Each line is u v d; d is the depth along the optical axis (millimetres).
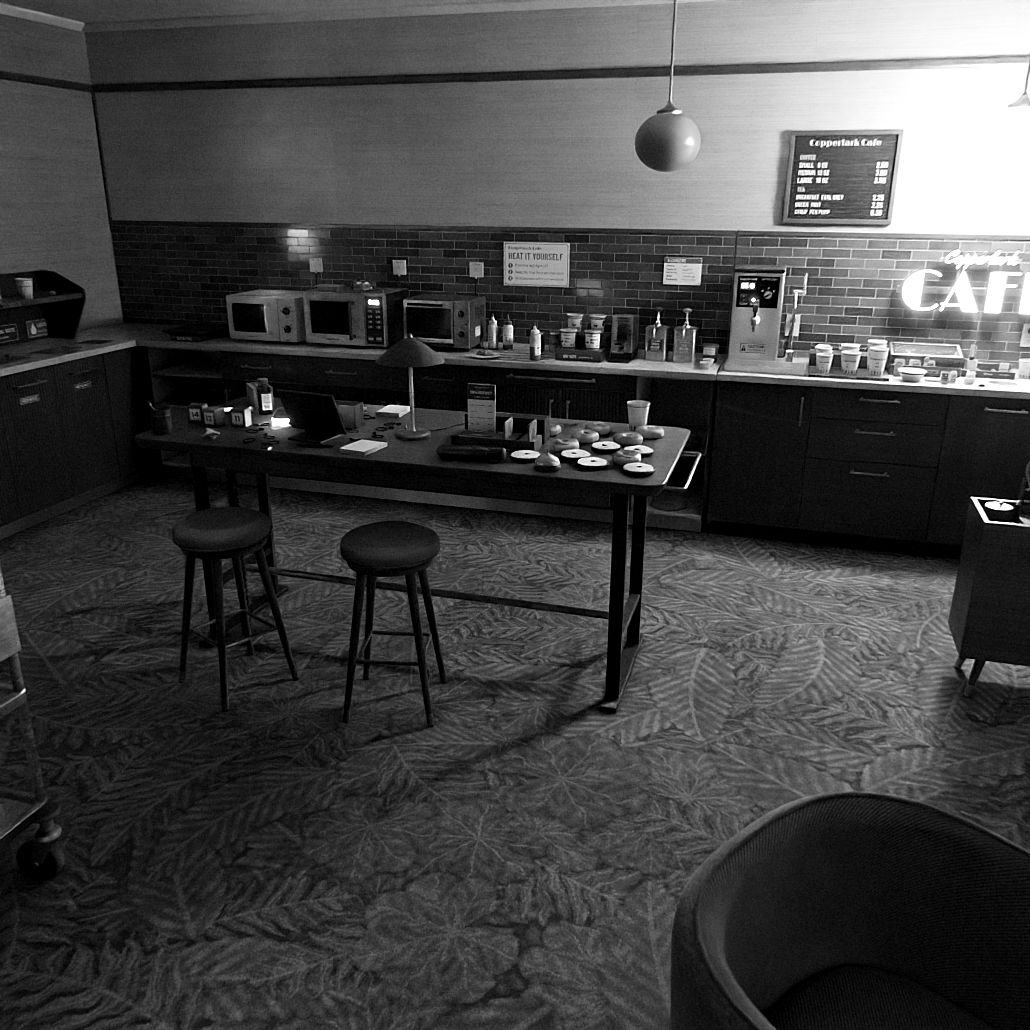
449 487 3216
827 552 4793
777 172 4848
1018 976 1525
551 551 4784
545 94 5057
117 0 4983
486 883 2482
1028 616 3236
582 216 5209
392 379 5220
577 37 4918
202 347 5462
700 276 5115
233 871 2520
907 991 1618
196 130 5716
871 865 1642
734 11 4668
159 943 2277
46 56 5458
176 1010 2091
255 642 3800
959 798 2843
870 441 4576
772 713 3303
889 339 4943
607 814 2760
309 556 4699
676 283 5164
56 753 3043
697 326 5212
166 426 3446
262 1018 2072
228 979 2174
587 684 3490
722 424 4761
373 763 3000
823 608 4144
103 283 6095
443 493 5444
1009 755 3063
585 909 2393
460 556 4711
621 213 5143
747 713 3302
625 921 2355
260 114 5564
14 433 4812
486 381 5060
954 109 4530
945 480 4533
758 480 4801
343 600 4196
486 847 2618
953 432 4451
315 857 2575
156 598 4205
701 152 4923
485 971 2201
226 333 5769
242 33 5436
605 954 2252
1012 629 3266
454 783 2901
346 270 5717
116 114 5838
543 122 5107
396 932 2315
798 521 4810
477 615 4055
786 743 3123
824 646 3795
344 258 5695
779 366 4658
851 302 4938
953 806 2806
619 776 2941
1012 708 3344
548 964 2222
